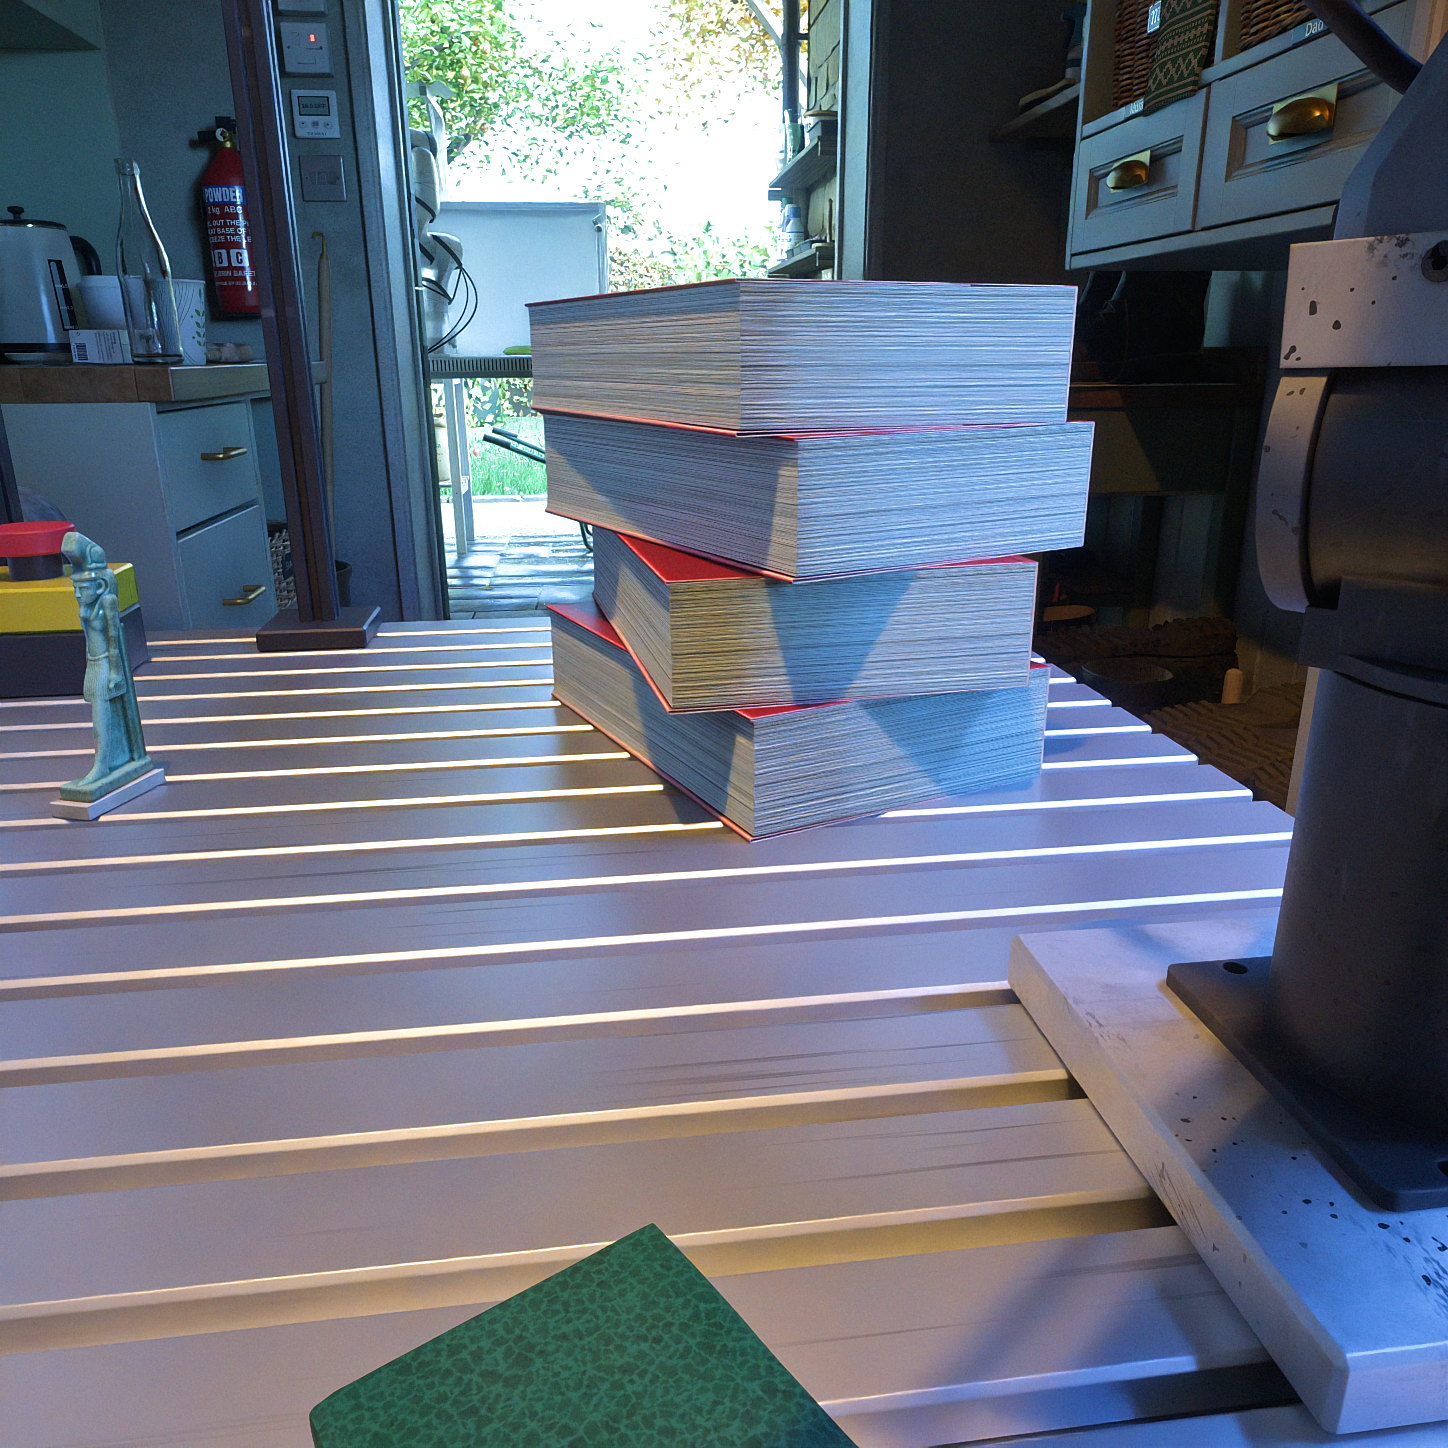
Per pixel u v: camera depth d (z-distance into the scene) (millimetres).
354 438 2442
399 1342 191
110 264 1987
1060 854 378
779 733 377
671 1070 263
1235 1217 196
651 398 394
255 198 581
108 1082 260
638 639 432
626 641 460
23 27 1755
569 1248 211
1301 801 230
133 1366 187
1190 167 1267
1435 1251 188
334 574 658
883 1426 181
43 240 1807
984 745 423
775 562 362
